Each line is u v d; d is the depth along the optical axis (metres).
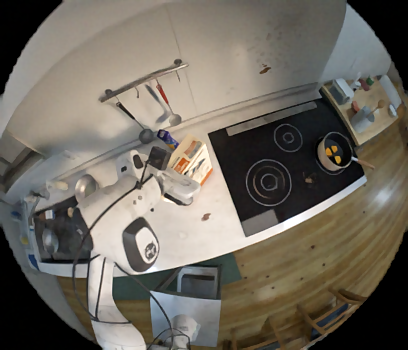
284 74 0.694
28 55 0.053
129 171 0.316
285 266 1.270
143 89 0.551
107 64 0.401
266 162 0.744
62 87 0.385
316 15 0.375
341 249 1.211
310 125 0.774
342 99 0.799
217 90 0.687
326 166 0.682
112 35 0.326
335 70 0.735
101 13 0.070
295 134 0.769
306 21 0.410
